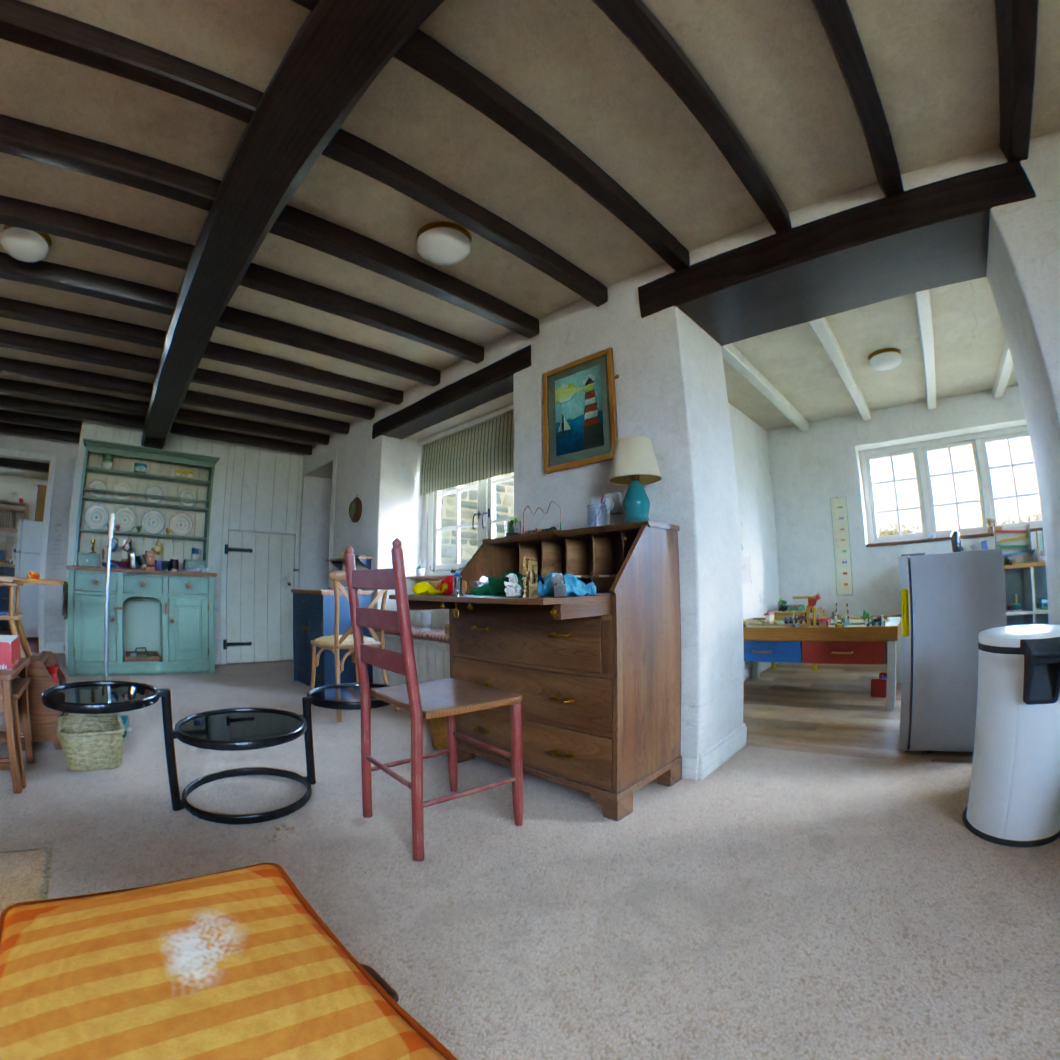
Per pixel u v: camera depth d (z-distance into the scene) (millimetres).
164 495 3879
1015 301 1174
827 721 2295
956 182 1180
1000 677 986
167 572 3493
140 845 1011
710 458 2067
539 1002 675
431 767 1971
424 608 2013
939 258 1444
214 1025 239
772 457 4529
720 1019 589
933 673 1647
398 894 1025
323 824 1365
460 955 809
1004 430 3179
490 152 1433
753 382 3233
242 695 3014
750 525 3912
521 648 1831
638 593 1661
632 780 1544
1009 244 1085
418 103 1202
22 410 2812
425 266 2060
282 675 3853
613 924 915
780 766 1785
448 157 1444
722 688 1961
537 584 1532
